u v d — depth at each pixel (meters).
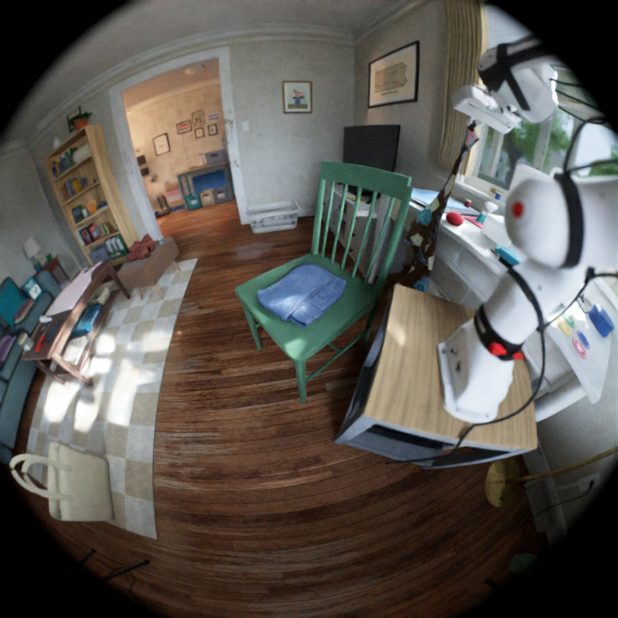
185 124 2.317
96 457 0.441
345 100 1.505
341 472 0.633
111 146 1.143
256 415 0.821
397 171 1.348
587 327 0.196
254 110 1.453
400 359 0.378
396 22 0.442
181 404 0.828
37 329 0.580
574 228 0.076
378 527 0.438
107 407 0.722
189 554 0.298
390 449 0.578
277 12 0.525
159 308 1.318
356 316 0.669
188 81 1.618
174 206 3.195
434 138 0.860
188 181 3.070
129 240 1.836
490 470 0.484
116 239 1.703
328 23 0.712
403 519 0.445
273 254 1.795
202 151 2.798
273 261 1.711
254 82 1.220
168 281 1.562
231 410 0.832
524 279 0.193
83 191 1.140
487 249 0.432
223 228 2.324
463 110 0.264
